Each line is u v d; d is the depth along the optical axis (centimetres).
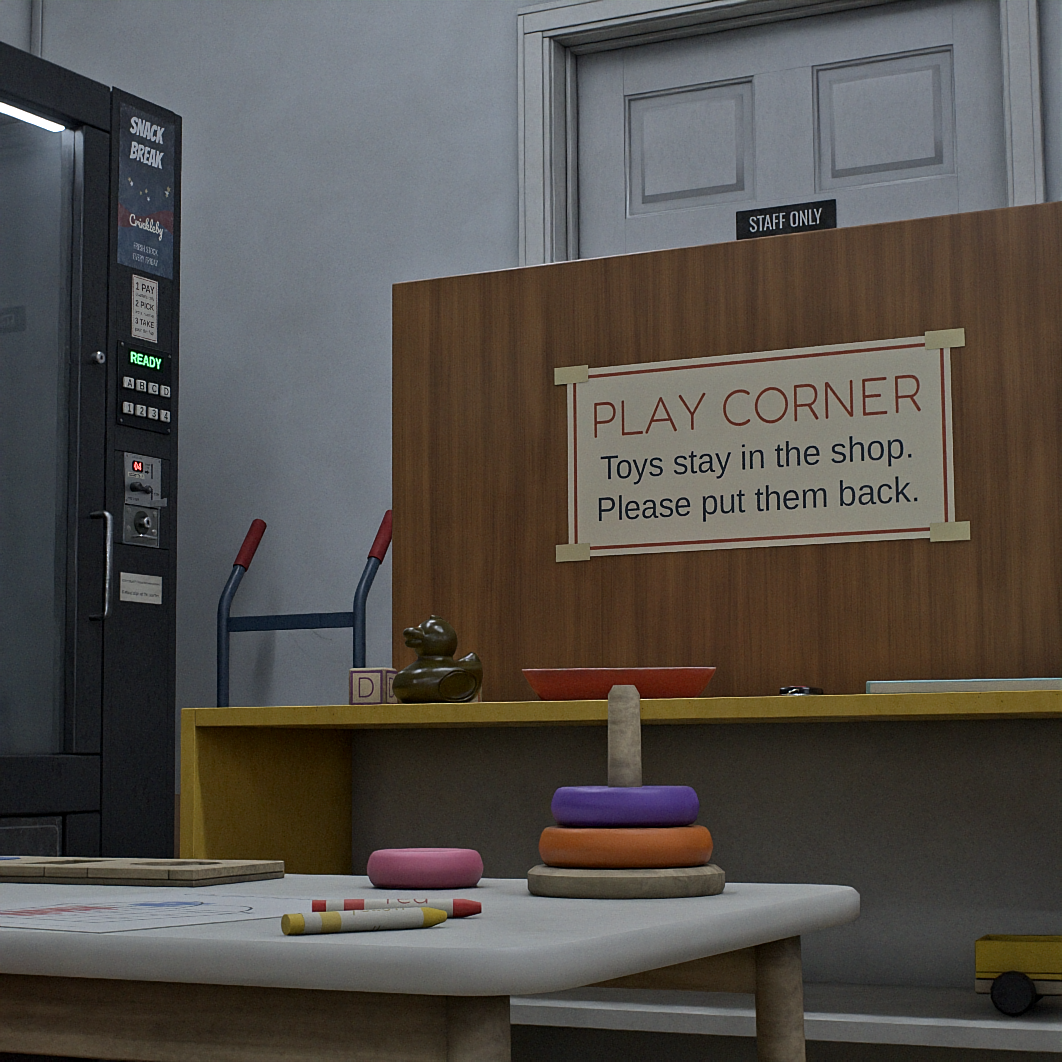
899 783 210.0
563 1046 224.1
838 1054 210.4
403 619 239.2
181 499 471.3
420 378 241.0
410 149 451.8
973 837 206.2
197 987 112.6
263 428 462.8
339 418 454.1
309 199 462.6
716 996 199.9
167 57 484.1
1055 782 203.0
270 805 224.8
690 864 139.0
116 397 390.5
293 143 465.9
